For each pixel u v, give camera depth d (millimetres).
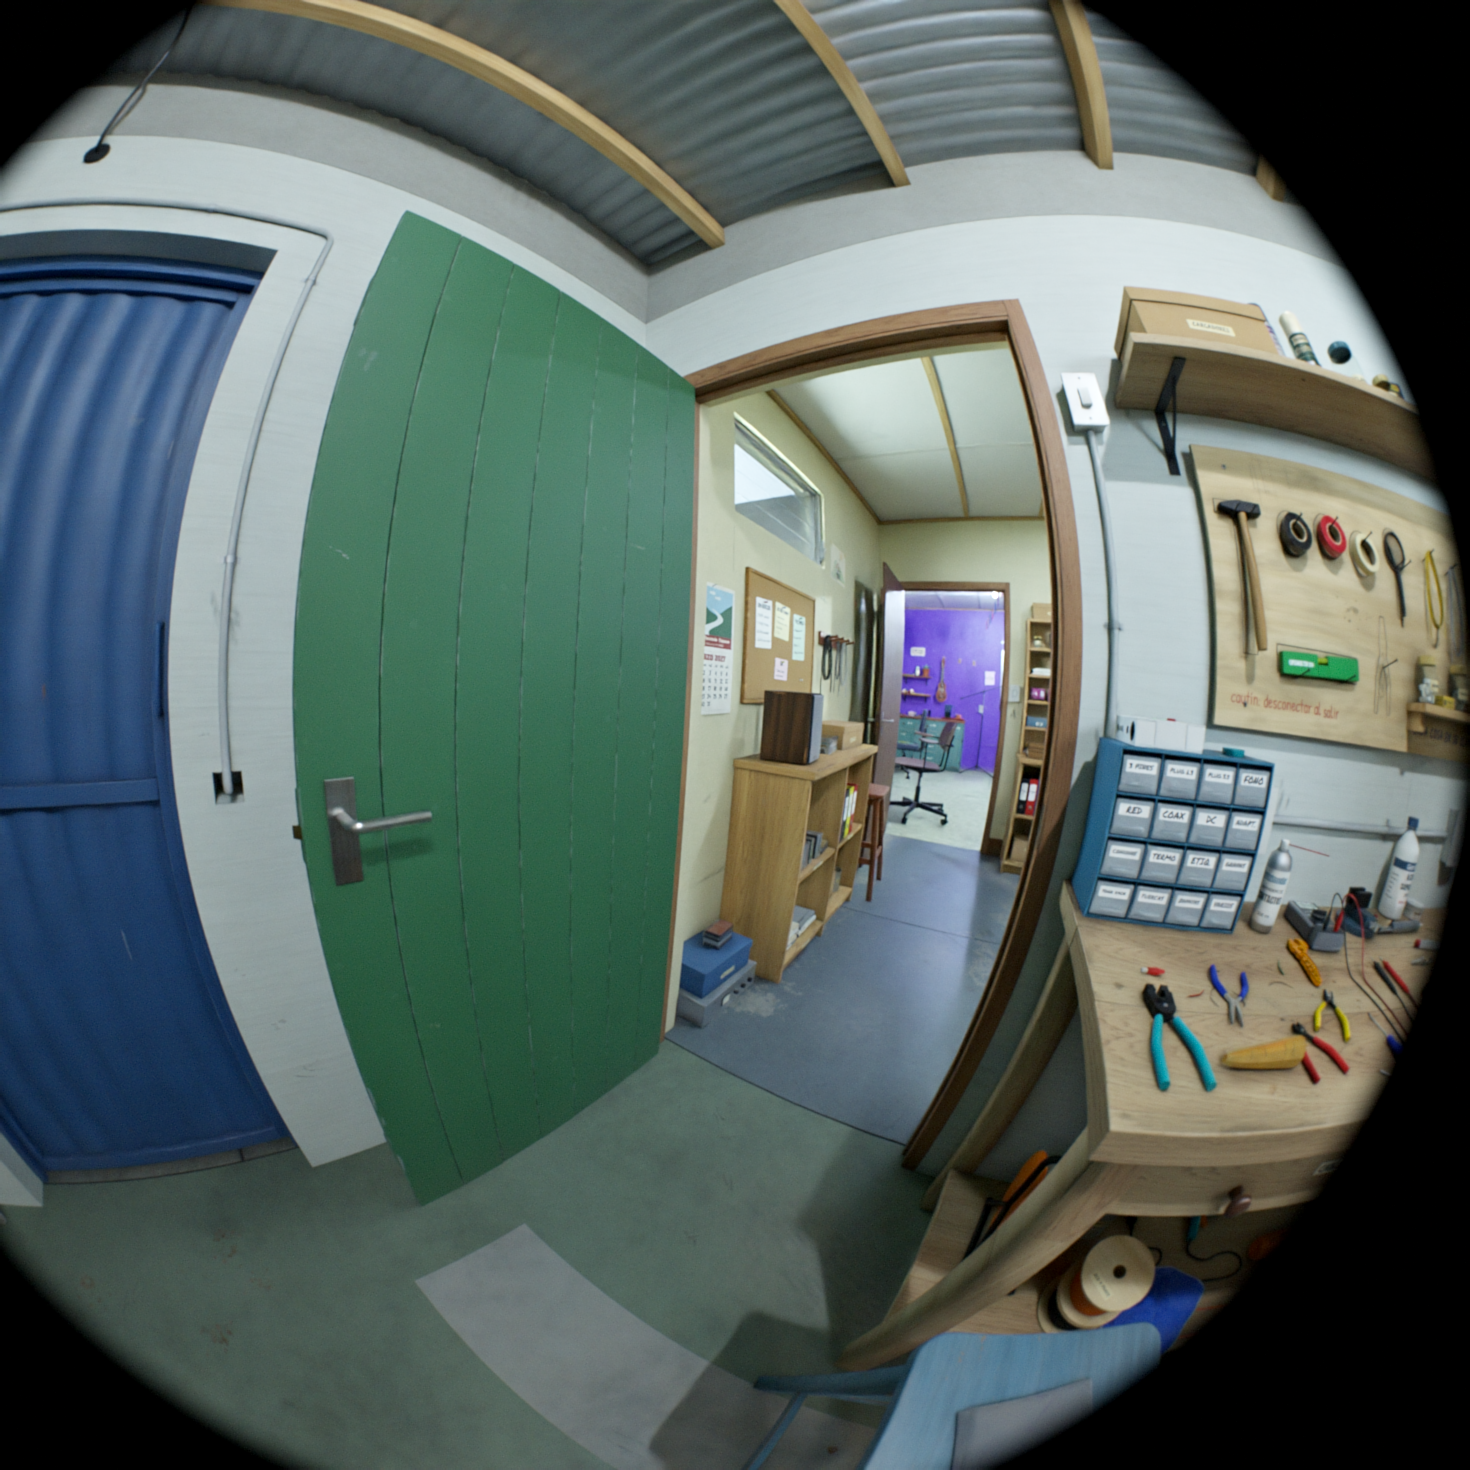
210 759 562
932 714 6729
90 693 448
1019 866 2404
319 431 626
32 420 224
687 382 1058
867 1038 1256
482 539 686
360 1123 718
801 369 929
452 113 454
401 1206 576
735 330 993
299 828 514
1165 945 301
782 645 1997
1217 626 356
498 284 603
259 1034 584
